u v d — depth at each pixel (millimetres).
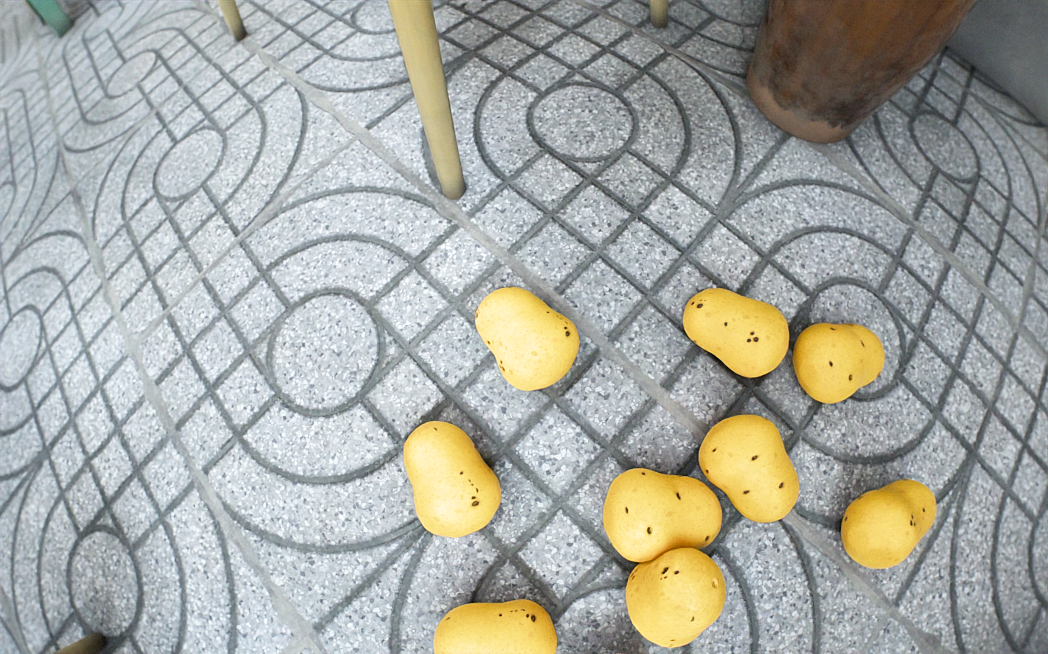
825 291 411
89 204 531
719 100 504
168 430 404
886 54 313
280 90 563
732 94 507
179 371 427
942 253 416
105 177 546
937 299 398
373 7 616
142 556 359
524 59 544
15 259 513
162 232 494
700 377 392
